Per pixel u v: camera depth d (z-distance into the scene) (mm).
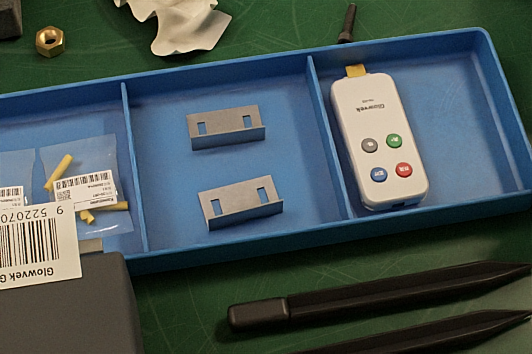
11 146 592
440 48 624
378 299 539
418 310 552
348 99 601
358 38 642
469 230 577
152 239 565
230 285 557
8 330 462
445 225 578
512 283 561
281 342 541
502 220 581
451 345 540
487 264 553
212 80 608
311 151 596
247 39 640
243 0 655
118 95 603
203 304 551
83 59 629
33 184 580
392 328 546
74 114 604
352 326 547
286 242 551
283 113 608
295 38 641
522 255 570
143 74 589
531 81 630
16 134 596
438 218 563
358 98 601
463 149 599
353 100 601
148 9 641
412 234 575
